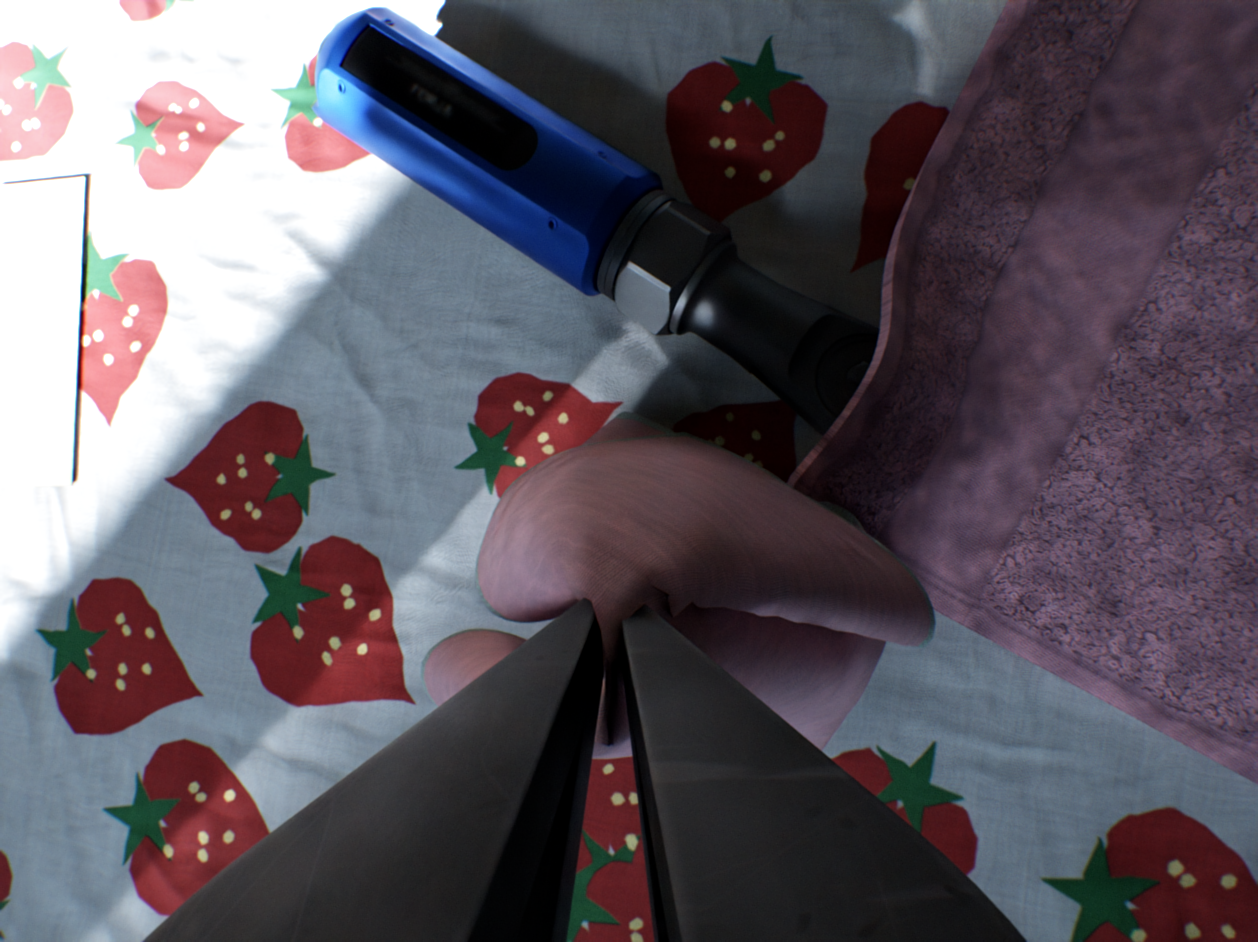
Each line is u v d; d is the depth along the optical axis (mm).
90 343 313
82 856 297
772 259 269
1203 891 233
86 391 312
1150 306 243
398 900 51
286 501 293
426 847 56
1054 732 243
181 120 313
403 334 290
